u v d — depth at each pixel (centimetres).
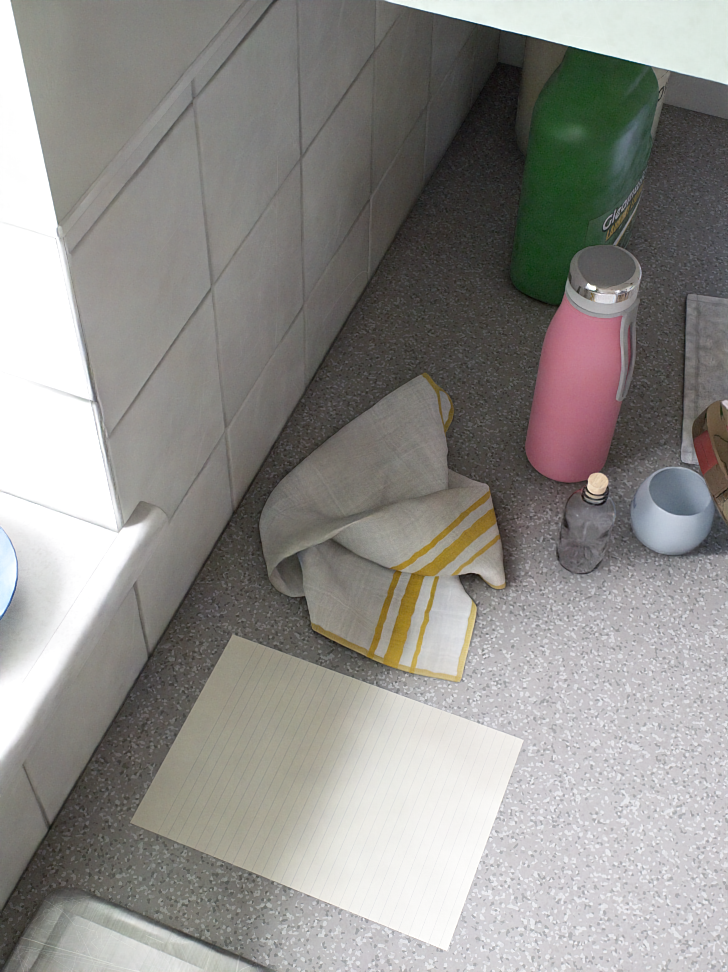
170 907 89.7
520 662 102.1
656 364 122.0
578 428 106.9
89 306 74.2
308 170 101.8
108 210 73.0
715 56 53.9
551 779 96.2
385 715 99.0
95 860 91.6
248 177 90.6
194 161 81.5
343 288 120.8
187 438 95.1
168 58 73.9
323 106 100.5
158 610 100.7
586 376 102.2
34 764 87.2
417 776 96.0
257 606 104.8
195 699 99.5
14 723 79.7
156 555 96.6
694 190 137.5
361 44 104.4
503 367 121.3
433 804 94.7
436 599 105.1
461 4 56.6
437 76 128.7
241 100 85.4
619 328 99.7
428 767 96.5
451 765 96.6
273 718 98.7
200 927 88.9
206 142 82.3
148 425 87.6
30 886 90.4
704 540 109.7
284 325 108.0
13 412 83.0
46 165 65.1
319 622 102.7
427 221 133.6
